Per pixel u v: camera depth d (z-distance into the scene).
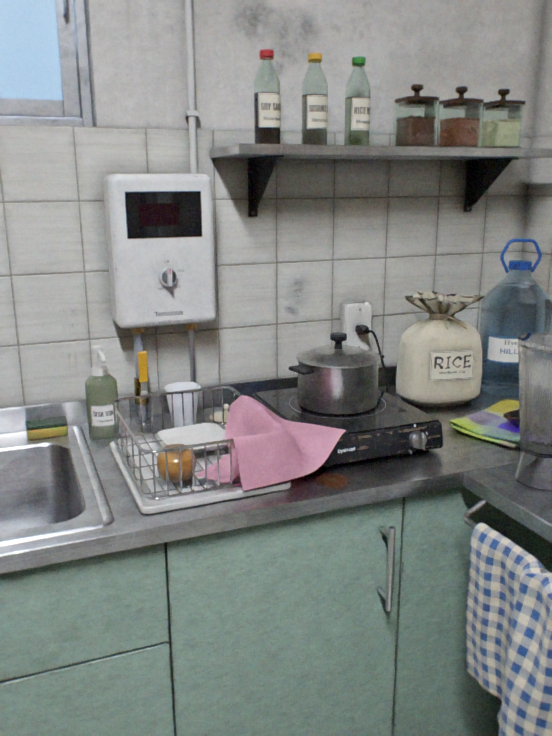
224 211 1.571
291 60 1.552
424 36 1.654
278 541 1.196
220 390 1.659
